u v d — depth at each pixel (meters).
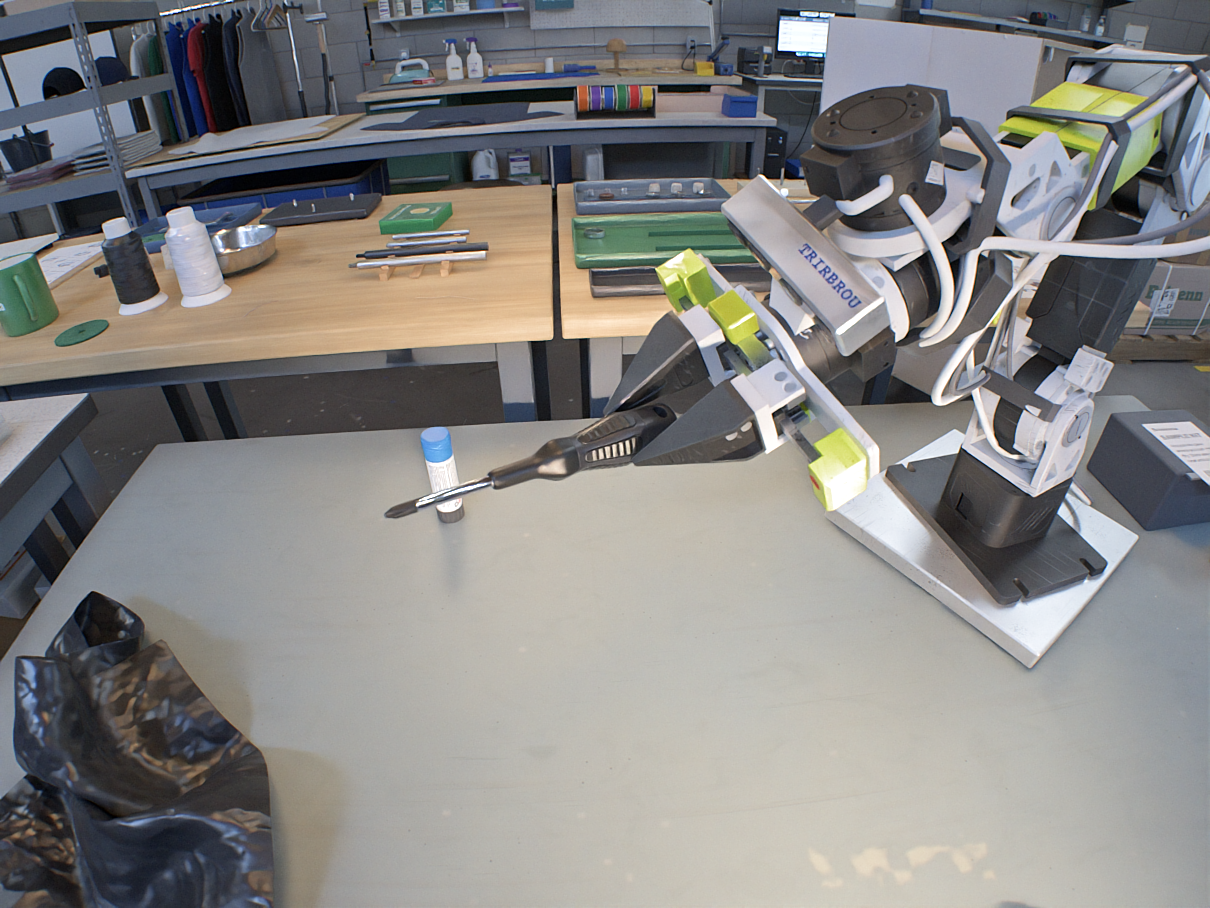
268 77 3.758
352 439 0.715
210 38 3.369
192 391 2.448
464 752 0.407
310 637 0.486
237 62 3.464
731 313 0.313
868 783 0.376
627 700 0.437
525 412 0.799
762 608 0.500
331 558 0.559
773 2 3.862
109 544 0.575
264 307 0.744
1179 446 0.530
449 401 2.298
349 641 0.483
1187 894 0.287
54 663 0.326
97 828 0.293
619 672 0.457
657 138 2.177
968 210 0.266
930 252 0.290
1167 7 3.754
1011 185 0.260
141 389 2.489
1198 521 0.540
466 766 0.399
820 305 0.249
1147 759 0.360
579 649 0.475
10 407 0.656
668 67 4.088
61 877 0.311
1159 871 0.300
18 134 3.645
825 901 0.319
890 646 0.463
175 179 2.127
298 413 2.269
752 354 0.313
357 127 2.331
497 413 2.221
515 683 0.451
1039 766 0.370
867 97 0.267
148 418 2.288
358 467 0.671
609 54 4.046
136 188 4.411
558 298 3.056
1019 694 0.417
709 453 0.304
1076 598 0.459
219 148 2.101
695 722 0.421
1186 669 0.413
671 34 3.980
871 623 0.482
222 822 0.306
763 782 0.383
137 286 0.751
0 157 3.711
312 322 0.696
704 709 0.429
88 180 2.115
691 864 0.343
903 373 2.020
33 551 0.901
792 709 0.425
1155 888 0.293
